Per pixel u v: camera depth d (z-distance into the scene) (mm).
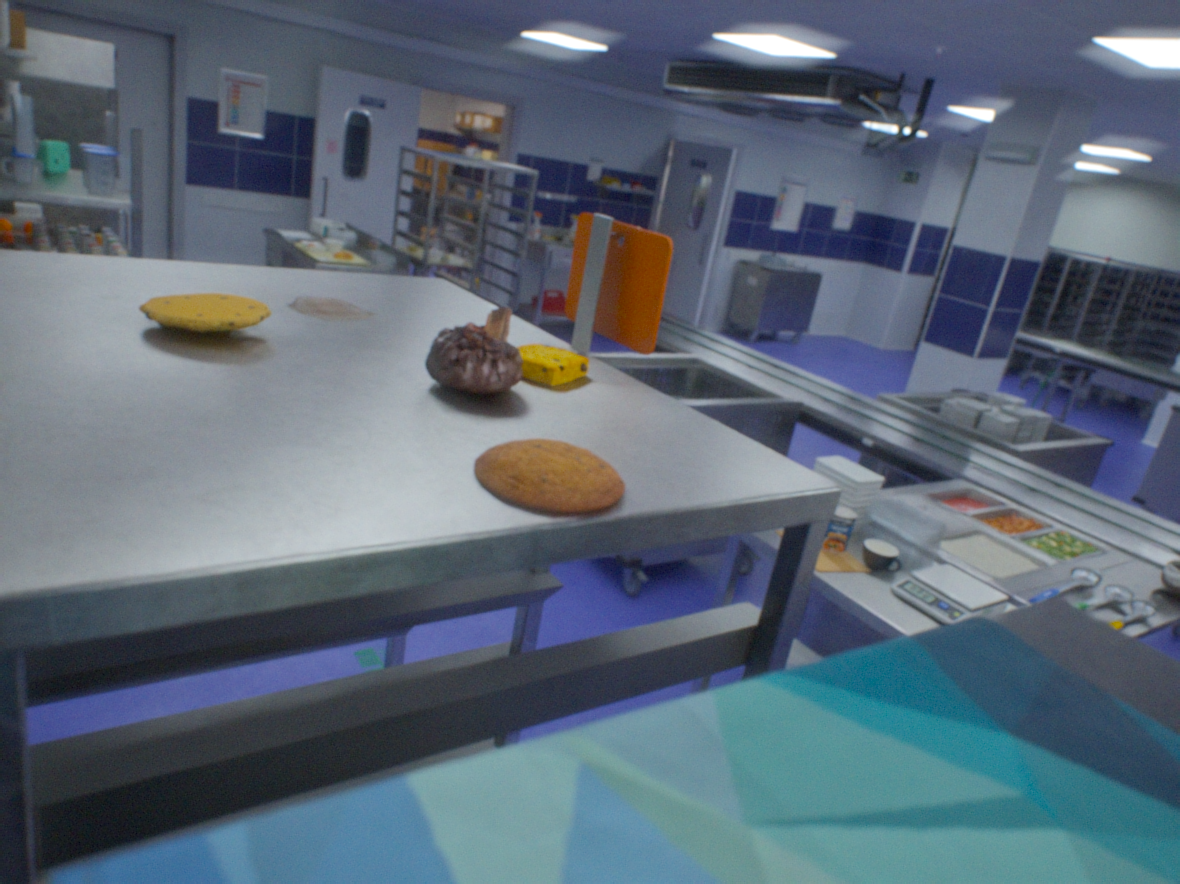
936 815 326
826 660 416
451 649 3180
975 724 390
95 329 714
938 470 3423
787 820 309
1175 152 7154
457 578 487
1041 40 3861
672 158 9015
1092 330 10257
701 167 8637
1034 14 3415
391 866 260
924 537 2624
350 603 890
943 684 417
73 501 437
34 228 3451
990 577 2426
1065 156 5155
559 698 617
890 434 3713
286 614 851
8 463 464
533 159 8204
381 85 7000
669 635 683
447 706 558
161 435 534
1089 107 5101
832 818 315
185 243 6801
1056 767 369
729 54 6275
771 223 10243
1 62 3531
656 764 324
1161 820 348
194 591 400
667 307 9184
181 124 6472
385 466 551
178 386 622
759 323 9918
